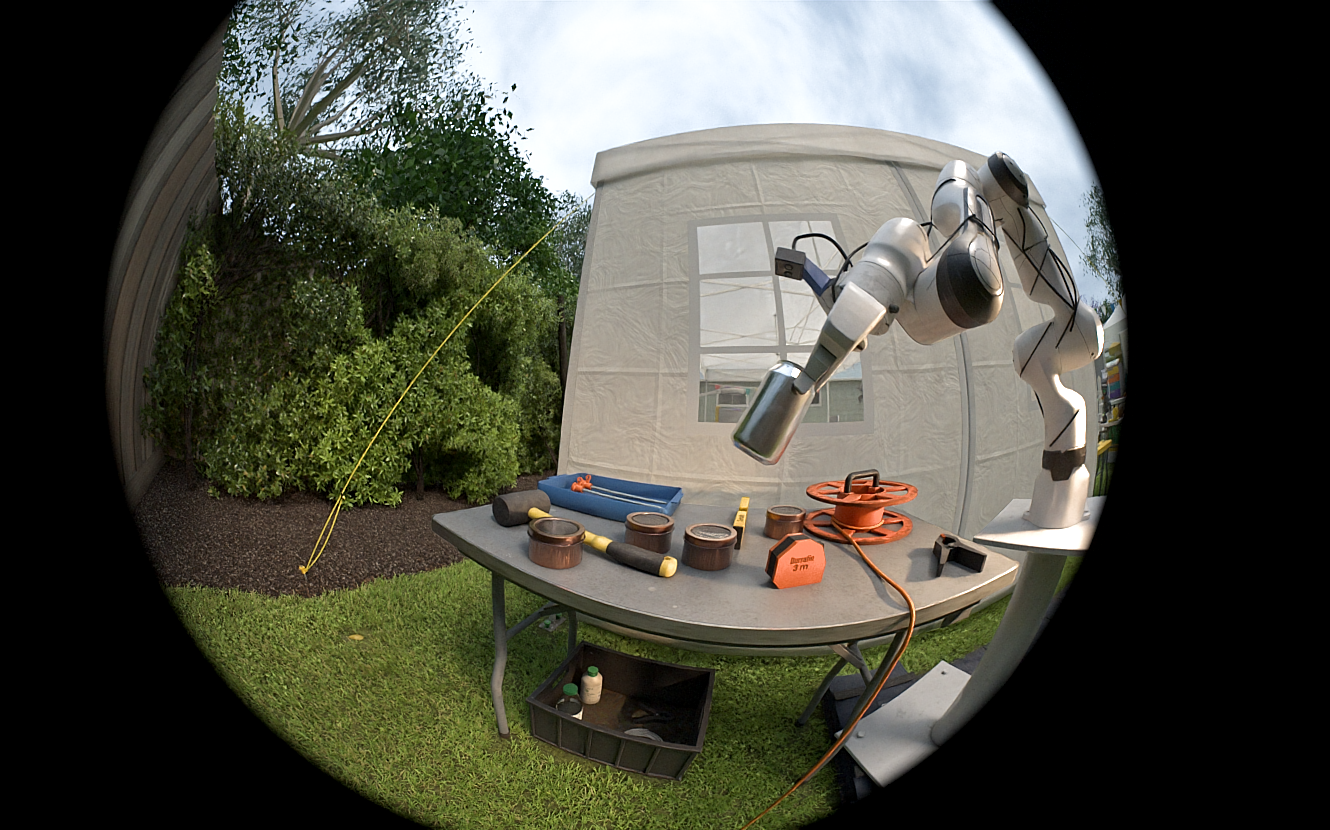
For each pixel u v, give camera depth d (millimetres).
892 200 696
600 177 1282
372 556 847
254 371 873
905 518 306
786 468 693
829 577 224
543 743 220
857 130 792
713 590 252
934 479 453
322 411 1112
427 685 306
